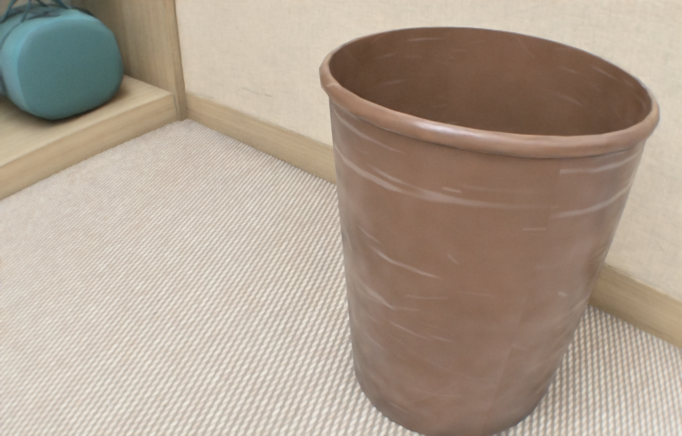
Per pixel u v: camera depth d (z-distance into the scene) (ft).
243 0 2.497
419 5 1.838
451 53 1.490
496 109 1.557
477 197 0.924
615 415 1.427
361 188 1.090
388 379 1.367
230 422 1.479
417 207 0.995
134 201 2.517
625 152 0.903
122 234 2.284
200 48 2.942
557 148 0.827
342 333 1.786
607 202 0.963
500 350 1.158
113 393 1.548
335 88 1.021
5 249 2.191
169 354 1.700
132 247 2.202
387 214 1.057
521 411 1.383
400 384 1.343
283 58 2.483
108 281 2.012
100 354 1.686
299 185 2.602
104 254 2.161
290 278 2.029
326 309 1.885
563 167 0.868
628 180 0.984
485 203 0.927
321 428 1.466
